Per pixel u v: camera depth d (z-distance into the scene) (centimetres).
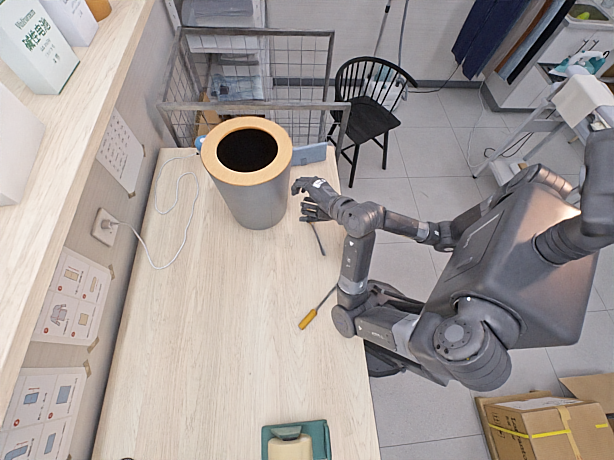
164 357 76.1
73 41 47.8
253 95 176.8
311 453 60.6
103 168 77.1
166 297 83.5
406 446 143.3
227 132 75.7
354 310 70.3
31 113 37.1
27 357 52.0
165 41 122.2
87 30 48.6
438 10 219.7
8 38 35.0
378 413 149.3
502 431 133.5
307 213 82.5
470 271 51.6
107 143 79.2
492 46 196.6
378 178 224.3
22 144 35.1
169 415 70.1
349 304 68.3
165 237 92.5
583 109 132.2
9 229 32.1
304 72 259.7
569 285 44.3
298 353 78.9
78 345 65.1
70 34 46.7
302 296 86.5
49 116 40.6
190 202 99.4
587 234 32.1
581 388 150.1
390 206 212.5
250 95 176.8
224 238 93.8
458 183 227.7
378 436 144.5
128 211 88.8
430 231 88.4
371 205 58.6
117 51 48.7
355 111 194.9
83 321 67.0
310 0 207.1
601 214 30.2
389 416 149.0
